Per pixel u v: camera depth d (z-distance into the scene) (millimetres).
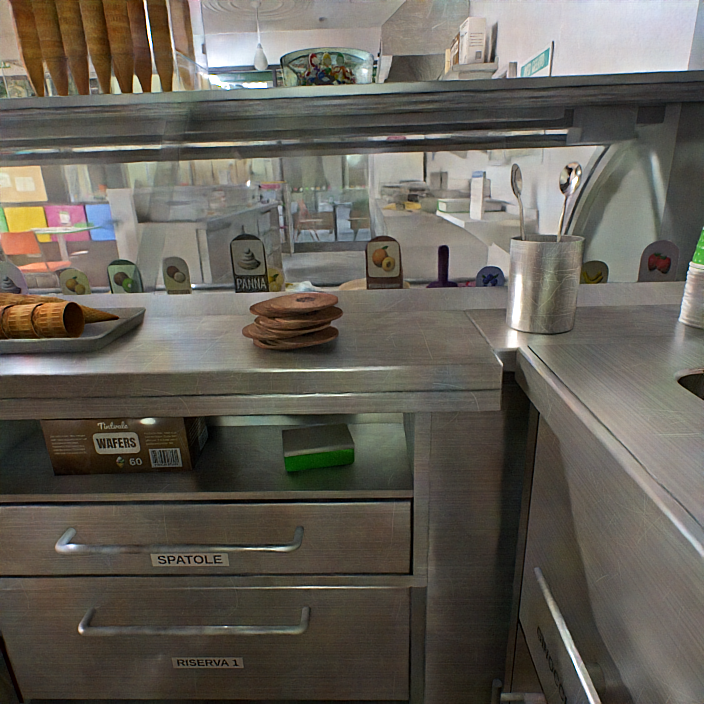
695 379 468
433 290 750
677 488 290
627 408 390
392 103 944
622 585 361
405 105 944
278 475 702
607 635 386
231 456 755
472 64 2823
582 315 681
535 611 453
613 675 378
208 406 542
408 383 527
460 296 740
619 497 323
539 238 646
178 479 701
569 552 458
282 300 589
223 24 6766
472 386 526
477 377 522
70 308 639
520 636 618
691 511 271
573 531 448
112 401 543
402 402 534
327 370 524
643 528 295
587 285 742
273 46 7221
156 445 703
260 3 5969
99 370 538
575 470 440
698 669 278
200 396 539
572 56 1826
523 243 588
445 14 3557
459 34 3004
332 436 732
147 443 702
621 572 362
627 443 340
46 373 536
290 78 8498
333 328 613
